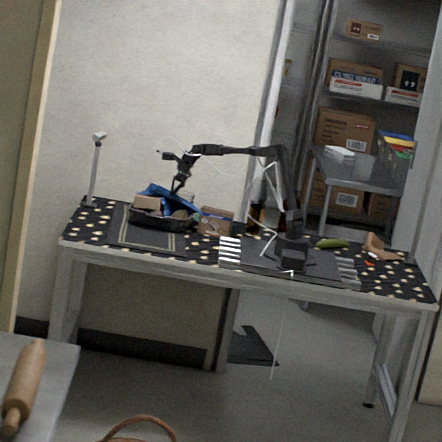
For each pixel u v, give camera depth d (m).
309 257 4.319
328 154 6.562
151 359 5.079
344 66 7.898
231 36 4.720
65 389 2.467
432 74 5.614
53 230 4.938
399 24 8.059
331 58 7.979
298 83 7.848
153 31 4.715
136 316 5.039
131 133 4.827
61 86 4.775
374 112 8.227
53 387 2.460
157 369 5.000
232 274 4.139
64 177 4.877
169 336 5.063
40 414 2.315
